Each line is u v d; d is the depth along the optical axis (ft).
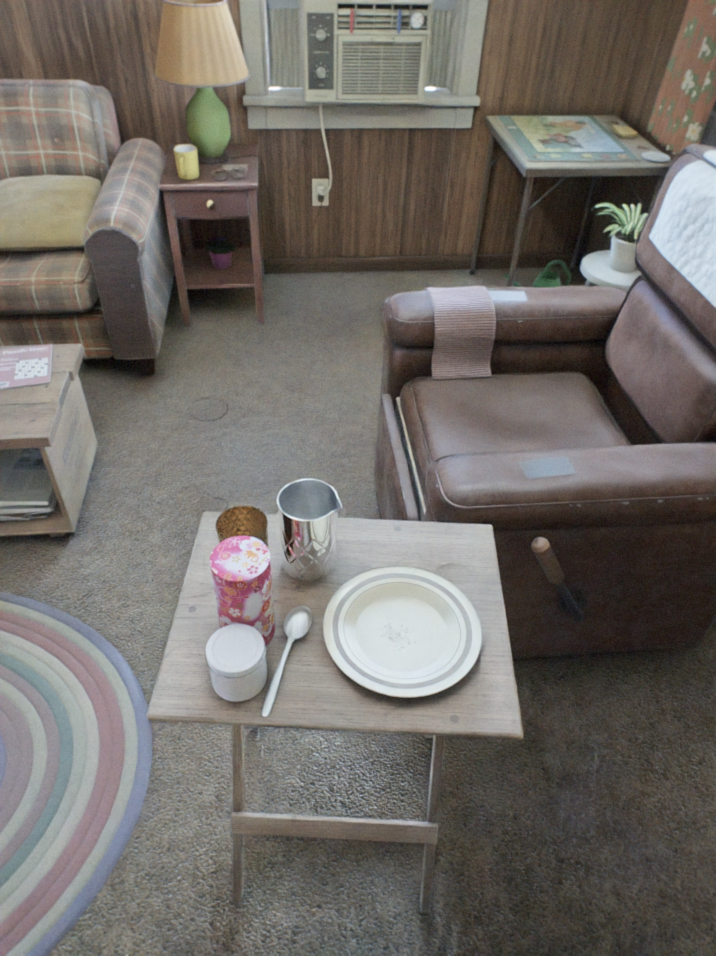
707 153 5.046
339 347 9.370
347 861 4.693
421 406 5.980
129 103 9.148
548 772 5.173
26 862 4.626
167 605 6.195
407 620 3.458
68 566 6.493
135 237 7.404
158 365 8.950
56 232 7.913
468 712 3.120
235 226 10.355
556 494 4.424
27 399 6.165
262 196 10.103
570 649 5.563
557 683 5.719
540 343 6.351
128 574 6.441
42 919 4.396
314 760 5.195
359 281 10.763
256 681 3.084
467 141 9.869
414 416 5.951
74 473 6.730
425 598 3.550
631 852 4.782
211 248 9.558
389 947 4.340
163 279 8.926
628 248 7.588
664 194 5.318
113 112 8.882
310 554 3.493
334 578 3.664
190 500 7.169
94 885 4.535
